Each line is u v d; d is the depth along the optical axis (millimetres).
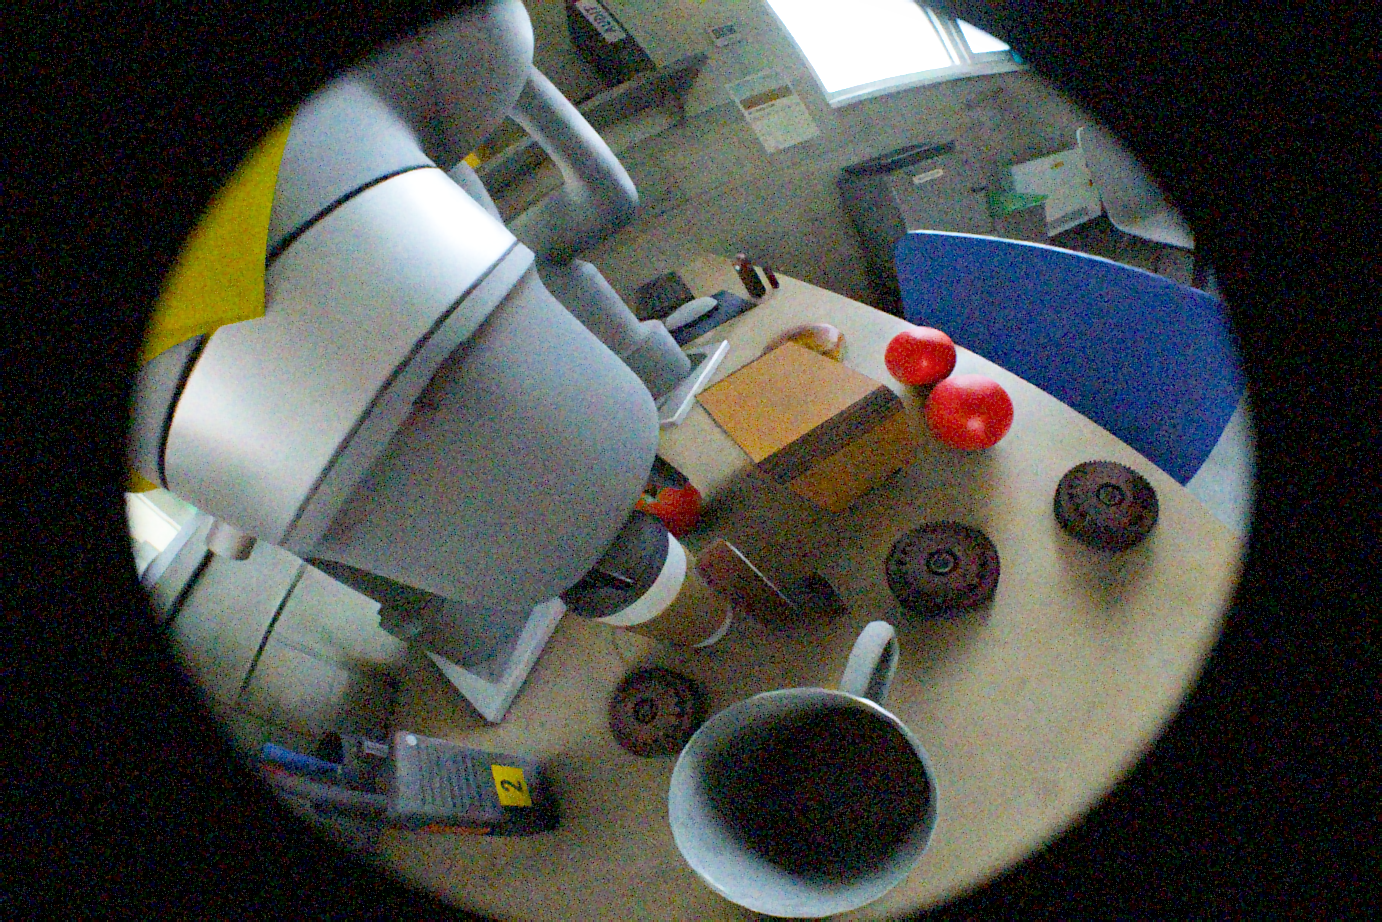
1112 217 650
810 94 856
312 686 259
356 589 230
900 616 181
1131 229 612
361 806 95
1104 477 146
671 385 465
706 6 613
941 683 145
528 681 266
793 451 208
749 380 280
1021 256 272
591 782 182
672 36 686
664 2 592
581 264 395
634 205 334
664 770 173
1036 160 916
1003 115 865
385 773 123
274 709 206
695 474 356
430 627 243
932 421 220
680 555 187
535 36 618
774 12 673
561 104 233
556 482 67
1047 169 938
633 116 865
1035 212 901
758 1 603
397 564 55
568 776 190
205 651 175
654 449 90
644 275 1224
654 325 466
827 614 204
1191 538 107
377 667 344
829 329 374
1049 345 297
